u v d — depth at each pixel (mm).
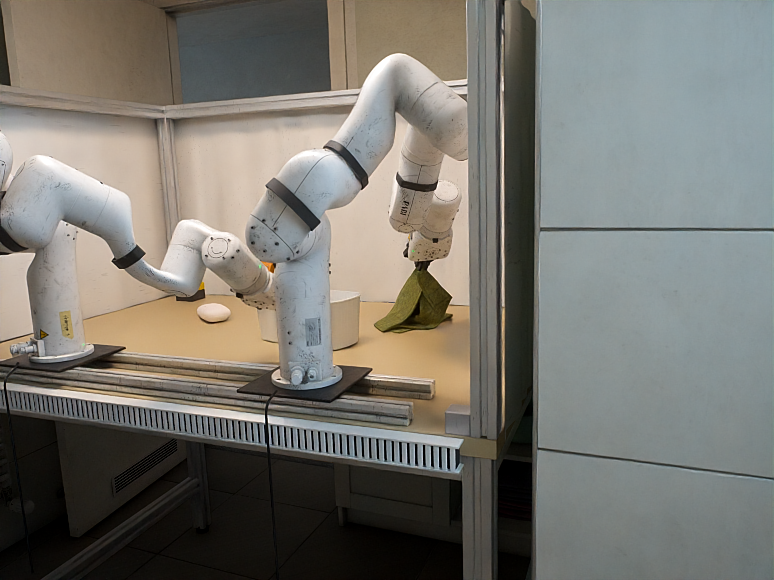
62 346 1296
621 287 792
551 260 819
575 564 879
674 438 799
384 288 1972
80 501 2321
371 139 975
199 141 2121
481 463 954
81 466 2323
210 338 1587
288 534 2320
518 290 977
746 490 777
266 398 1077
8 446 2280
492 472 956
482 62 849
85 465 2342
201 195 2155
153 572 2115
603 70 756
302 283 1054
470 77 850
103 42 2389
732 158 721
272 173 2039
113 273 1959
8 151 1012
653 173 755
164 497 2168
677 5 715
